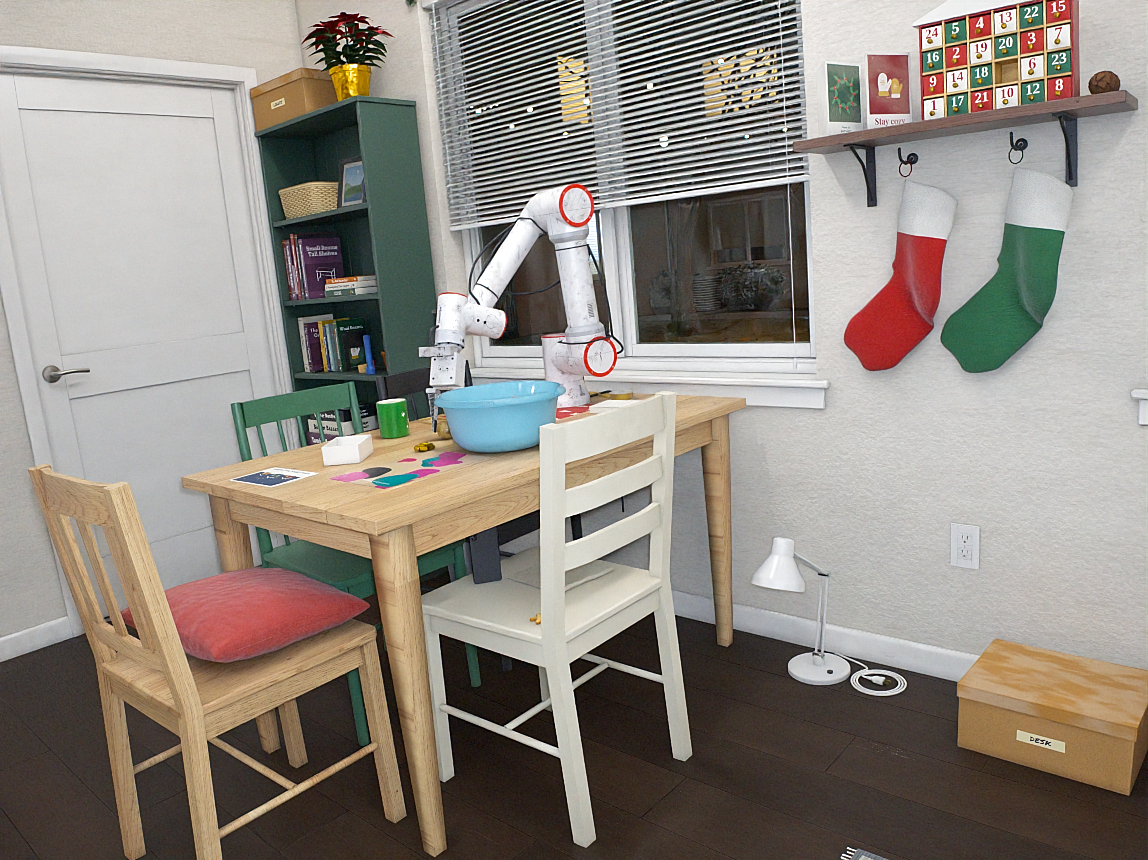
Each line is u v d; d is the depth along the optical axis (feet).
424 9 10.085
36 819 6.313
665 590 6.297
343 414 11.401
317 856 5.704
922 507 7.186
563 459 5.120
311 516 5.374
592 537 5.481
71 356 9.972
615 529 5.662
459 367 7.221
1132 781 5.526
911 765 6.129
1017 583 6.773
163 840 5.980
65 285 9.889
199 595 5.496
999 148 6.217
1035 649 6.574
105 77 9.937
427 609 6.122
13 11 9.021
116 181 10.236
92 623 5.452
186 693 4.778
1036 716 5.828
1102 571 6.322
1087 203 5.904
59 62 9.401
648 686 7.700
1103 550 6.290
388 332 10.256
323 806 6.277
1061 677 6.112
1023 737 5.930
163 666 4.746
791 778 6.130
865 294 7.146
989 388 6.625
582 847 5.593
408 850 5.703
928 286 6.449
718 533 8.106
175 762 7.029
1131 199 5.715
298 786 5.441
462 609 6.001
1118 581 6.258
